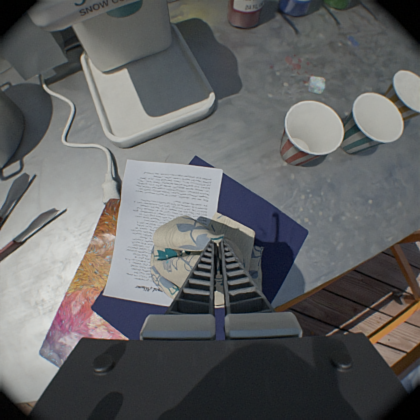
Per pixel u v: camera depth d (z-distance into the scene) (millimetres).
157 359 63
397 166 383
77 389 52
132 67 405
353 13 464
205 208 329
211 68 421
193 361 62
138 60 409
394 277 1212
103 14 295
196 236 198
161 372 59
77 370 58
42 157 384
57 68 424
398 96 325
